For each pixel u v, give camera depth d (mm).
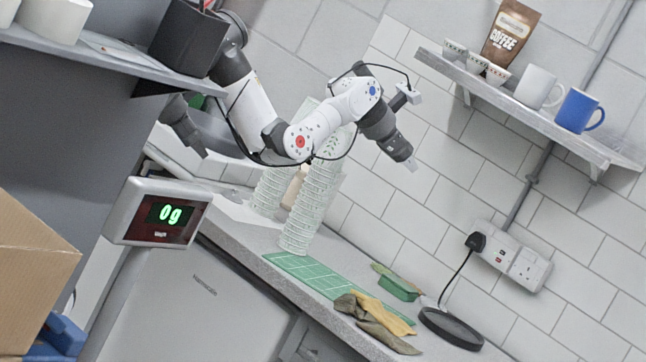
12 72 2108
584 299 3615
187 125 3647
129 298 3689
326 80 4132
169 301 3614
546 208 3701
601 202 3618
